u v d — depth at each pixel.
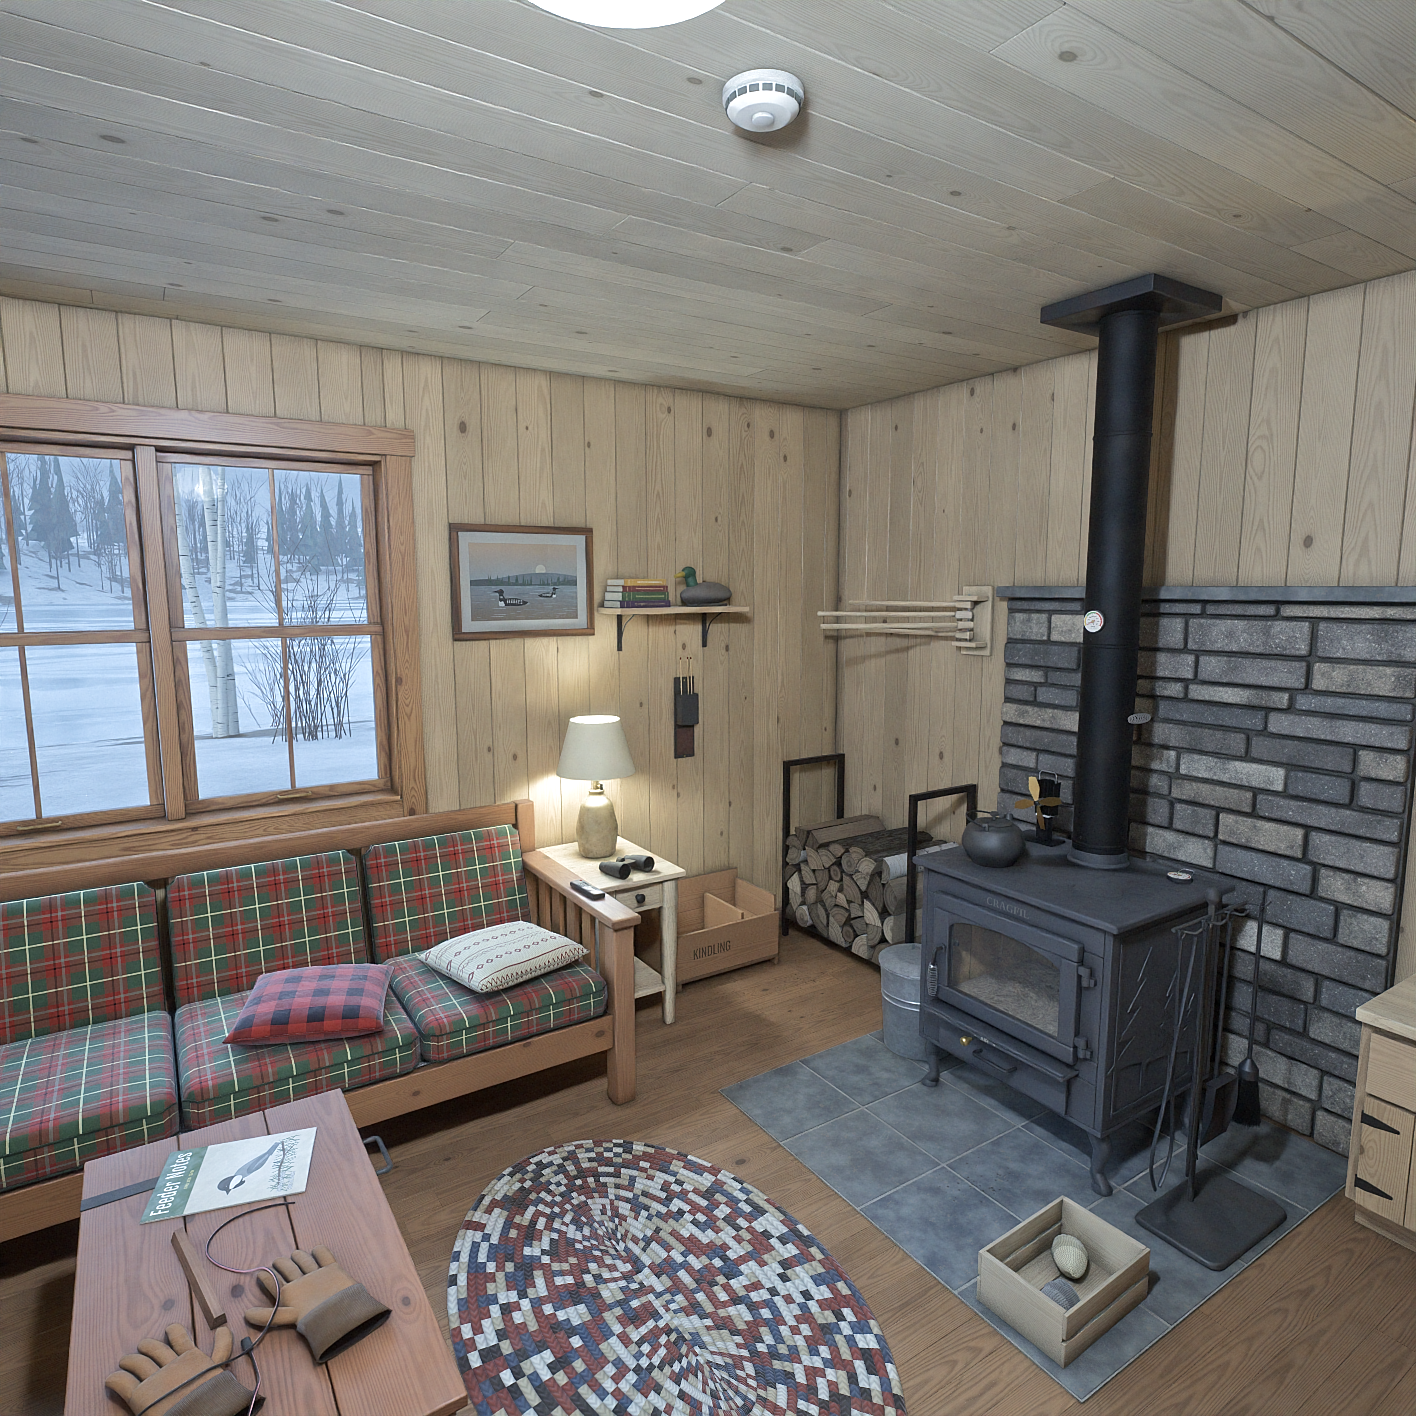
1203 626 2.710
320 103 1.460
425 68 1.361
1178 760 2.829
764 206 1.861
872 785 4.078
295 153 1.628
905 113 1.495
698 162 1.667
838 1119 2.664
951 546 3.583
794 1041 3.131
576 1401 1.746
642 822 3.727
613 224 1.952
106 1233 1.578
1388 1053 2.071
